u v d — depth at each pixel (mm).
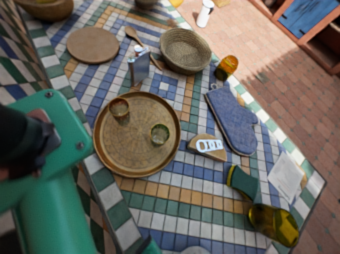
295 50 2292
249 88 1676
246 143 438
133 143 382
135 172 351
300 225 392
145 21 611
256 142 448
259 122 514
